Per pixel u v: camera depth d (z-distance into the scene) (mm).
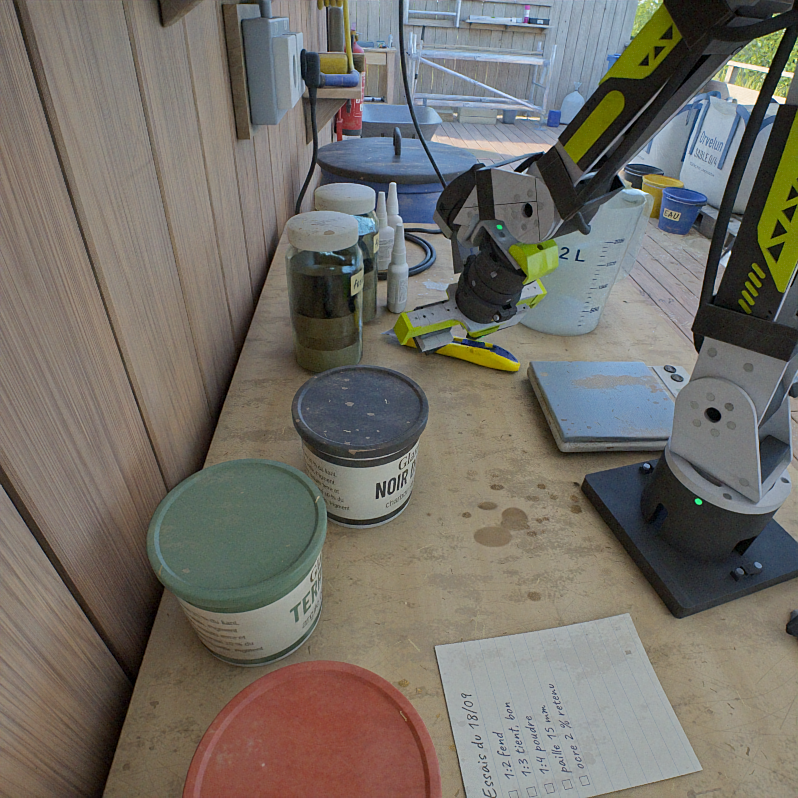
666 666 352
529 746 309
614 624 372
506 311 524
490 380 615
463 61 6691
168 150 440
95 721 310
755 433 342
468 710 325
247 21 610
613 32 6545
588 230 435
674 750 308
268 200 922
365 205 607
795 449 1842
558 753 306
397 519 447
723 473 371
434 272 849
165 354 440
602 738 313
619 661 353
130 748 298
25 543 249
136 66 373
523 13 6376
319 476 408
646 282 2937
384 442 375
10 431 239
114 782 283
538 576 407
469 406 575
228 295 652
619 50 6680
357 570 405
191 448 508
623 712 326
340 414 401
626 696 334
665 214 3600
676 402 381
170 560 292
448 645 359
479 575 406
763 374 329
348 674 246
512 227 440
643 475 479
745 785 293
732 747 310
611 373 592
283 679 243
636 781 294
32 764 245
